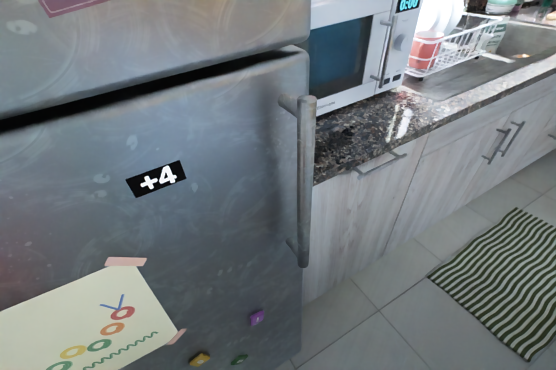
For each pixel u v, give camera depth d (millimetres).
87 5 205
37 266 312
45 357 402
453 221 1588
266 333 802
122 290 400
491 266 1366
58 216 290
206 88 290
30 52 206
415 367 1090
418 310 1246
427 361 1101
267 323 760
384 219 1031
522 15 1336
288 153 408
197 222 398
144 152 296
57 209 285
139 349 514
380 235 1109
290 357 1092
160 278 429
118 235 342
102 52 228
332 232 879
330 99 734
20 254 294
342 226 889
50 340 387
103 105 258
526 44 1253
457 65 970
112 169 290
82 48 220
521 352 1087
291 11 286
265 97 332
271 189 437
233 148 352
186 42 255
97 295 381
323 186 701
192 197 366
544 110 1217
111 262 360
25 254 297
